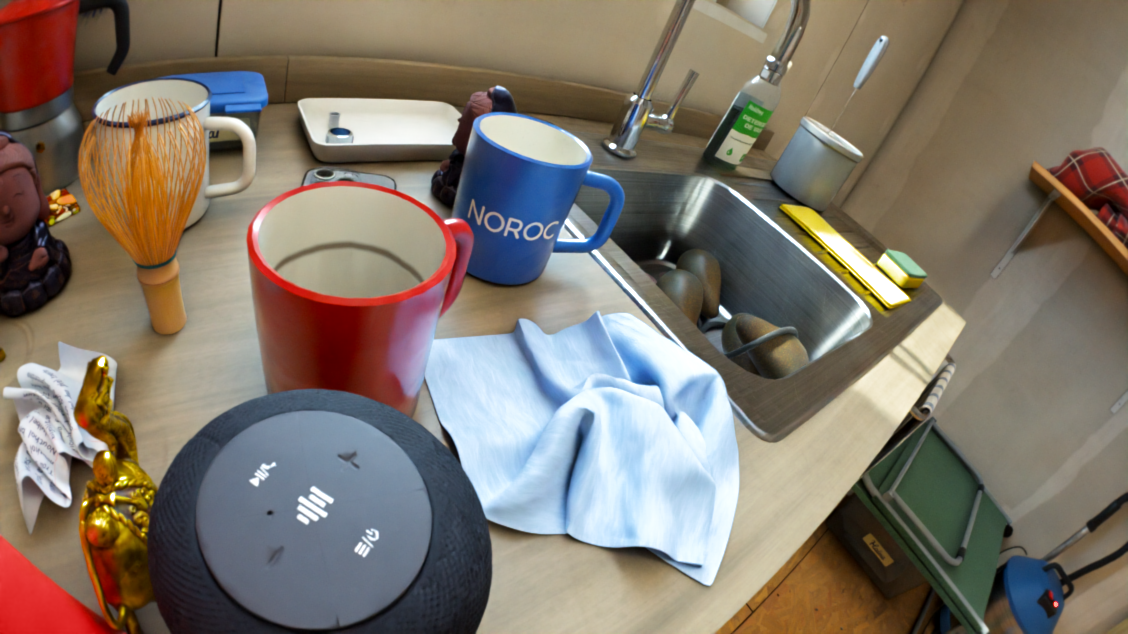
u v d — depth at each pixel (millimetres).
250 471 85
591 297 365
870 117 1298
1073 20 823
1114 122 823
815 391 377
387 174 394
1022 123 1090
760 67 860
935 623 1270
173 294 199
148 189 159
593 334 309
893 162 1485
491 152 275
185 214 173
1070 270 1060
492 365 277
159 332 206
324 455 95
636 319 338
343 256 216
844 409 380
